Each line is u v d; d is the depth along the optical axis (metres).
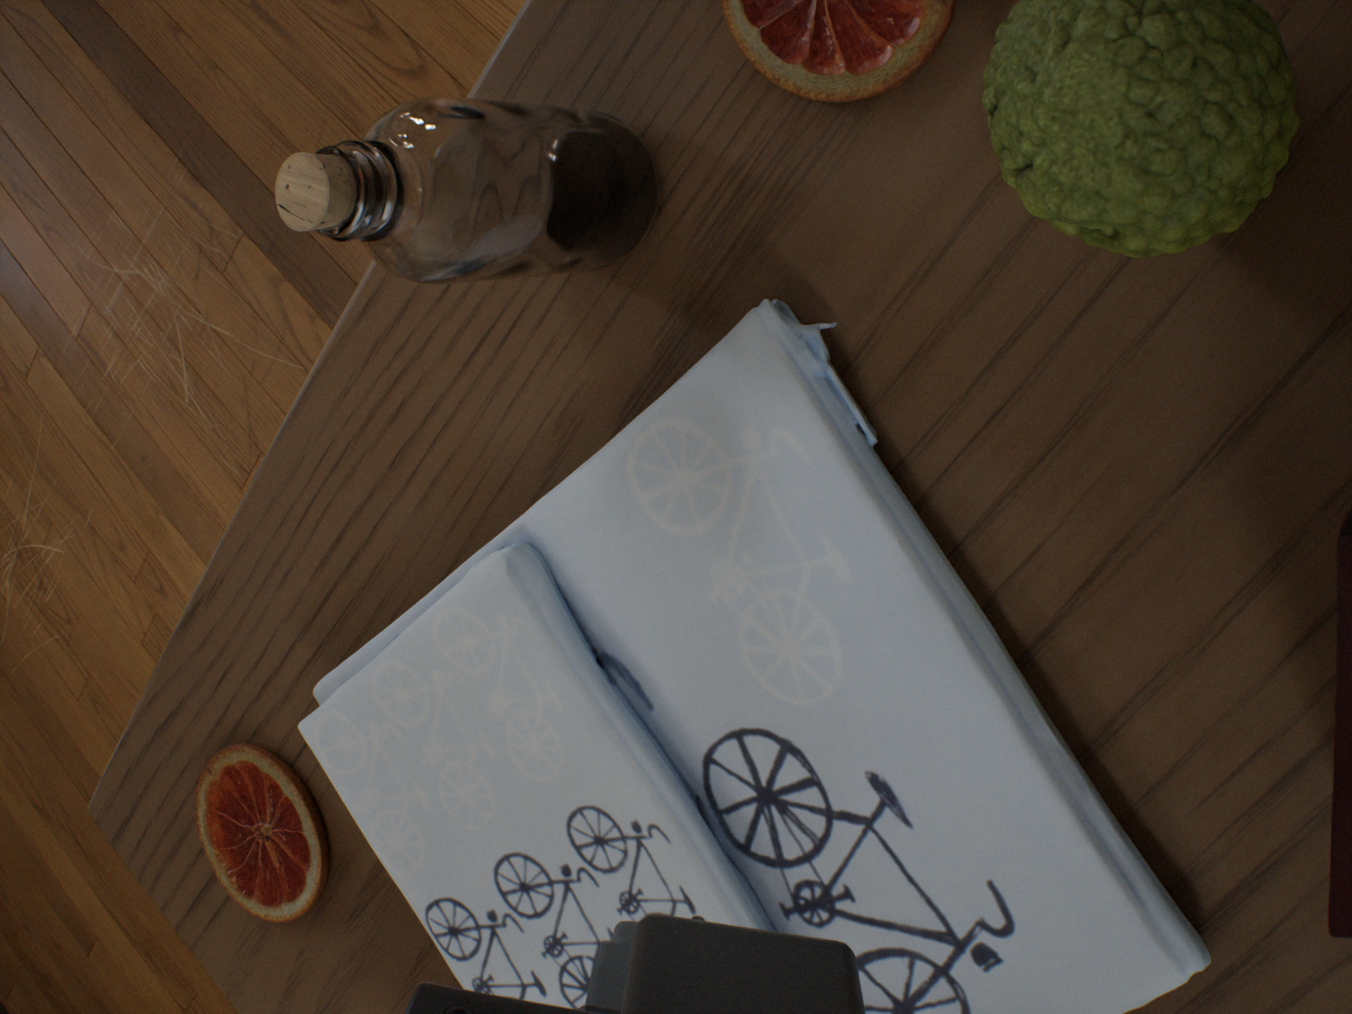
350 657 0.416
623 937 0.261
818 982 0.191
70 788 1.828
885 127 0.316
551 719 0.372
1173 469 0.296
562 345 0.370
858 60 0.313
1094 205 0.248
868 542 0.322
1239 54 0.233
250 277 1.489
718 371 0.335
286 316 1.470
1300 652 0.288
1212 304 0.286
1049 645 0.317
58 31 1.601
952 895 0.329
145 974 1.818
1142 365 0.296
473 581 0.374
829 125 0.323
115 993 1.869
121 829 0.508
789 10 0.319
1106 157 0.242
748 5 0.324
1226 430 0.289
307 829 0.445
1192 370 0.291
